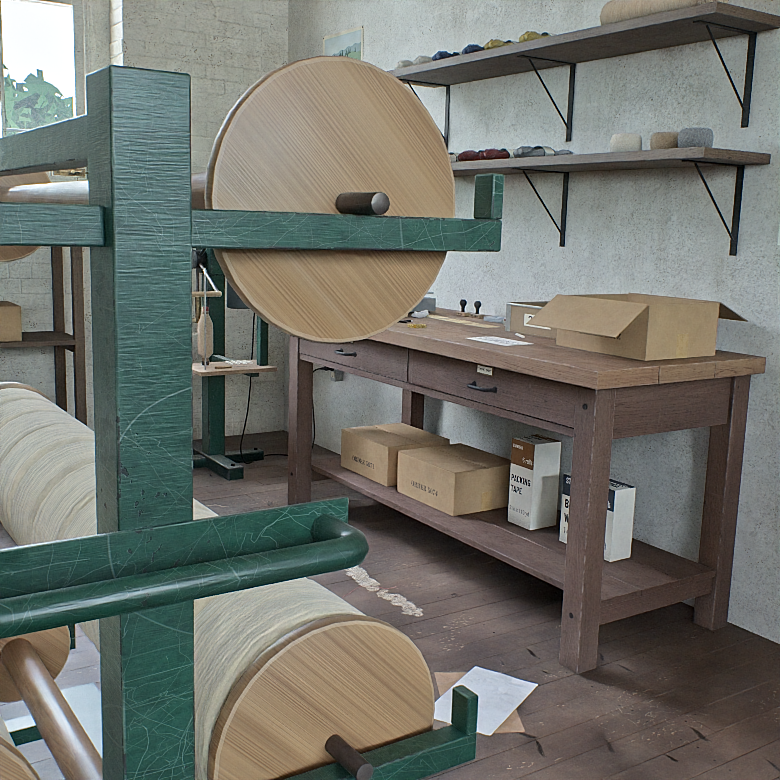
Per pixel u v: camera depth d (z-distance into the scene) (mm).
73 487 1190
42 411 1548
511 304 3230
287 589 833
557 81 3467
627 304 2647
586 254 3405
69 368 4803
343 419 4950
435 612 3003
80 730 1539
